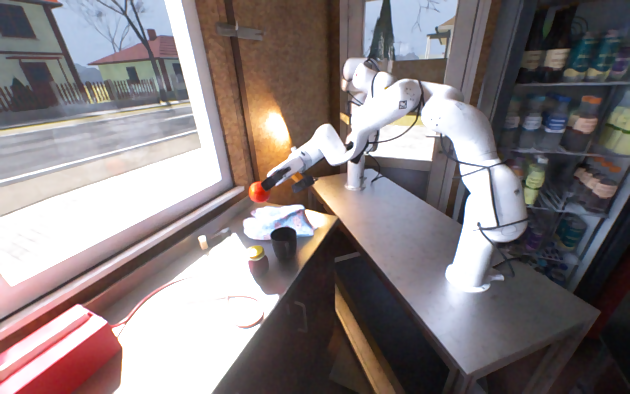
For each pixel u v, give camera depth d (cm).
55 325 55.3
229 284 76.1
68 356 49.9
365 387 129.1
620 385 125.8
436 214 117.8
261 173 132.9
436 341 65.6
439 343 64.2
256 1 110.4
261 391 74.1
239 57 105.7
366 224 112.8
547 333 64.3
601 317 125.6
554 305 71.6
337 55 185.8
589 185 116.2
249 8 107.3
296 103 154.1
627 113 101.2
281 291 72.8
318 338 116.9
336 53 185.6
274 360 78.7
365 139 76.8
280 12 126.5
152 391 51.0
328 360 142.7
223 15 95.9
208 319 65.5
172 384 52.0
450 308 72.1
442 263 88.6
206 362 55.7
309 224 100.9
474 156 61.1
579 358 137.9
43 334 53.5
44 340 50.6
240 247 92.2
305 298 94.4
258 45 115.8
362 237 104.3
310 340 107.0
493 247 70.5
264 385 75.2
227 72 101.9
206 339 60.5
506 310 70.8
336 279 170.5
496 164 55.8
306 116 168.2
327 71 187.0
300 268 81.1
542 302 72.6
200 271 81.7
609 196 108.3
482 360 59.2
